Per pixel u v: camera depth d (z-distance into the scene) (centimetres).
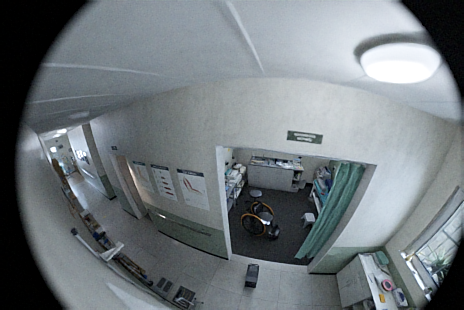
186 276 176.7
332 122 83.3
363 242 120.2
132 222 270.5
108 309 12.8
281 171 403.7
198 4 15.1
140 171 174.0
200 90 99.9
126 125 144.6
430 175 61.7
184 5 14.6
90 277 19.0
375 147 77.9
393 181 81.2
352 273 122.5
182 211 182.7
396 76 20.7
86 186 387.4
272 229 267.5
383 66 20.6
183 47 33.8
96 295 13.9
